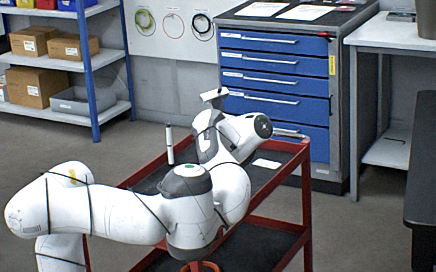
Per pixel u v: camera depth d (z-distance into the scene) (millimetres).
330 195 4003
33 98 5252
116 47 5210
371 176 4179
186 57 4856
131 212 1552
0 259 3635
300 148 2562
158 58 5045
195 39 4772
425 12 3447
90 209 1579
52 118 5106
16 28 5674
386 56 4102
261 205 3955
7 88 5378
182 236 1592
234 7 4166
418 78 4127
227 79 4054
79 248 1723
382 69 4139
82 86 5506
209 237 1621
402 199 3900
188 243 1597
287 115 3927
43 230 1605
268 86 3931
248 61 3946
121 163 4606
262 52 3898
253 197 2215
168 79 5058
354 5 3994
